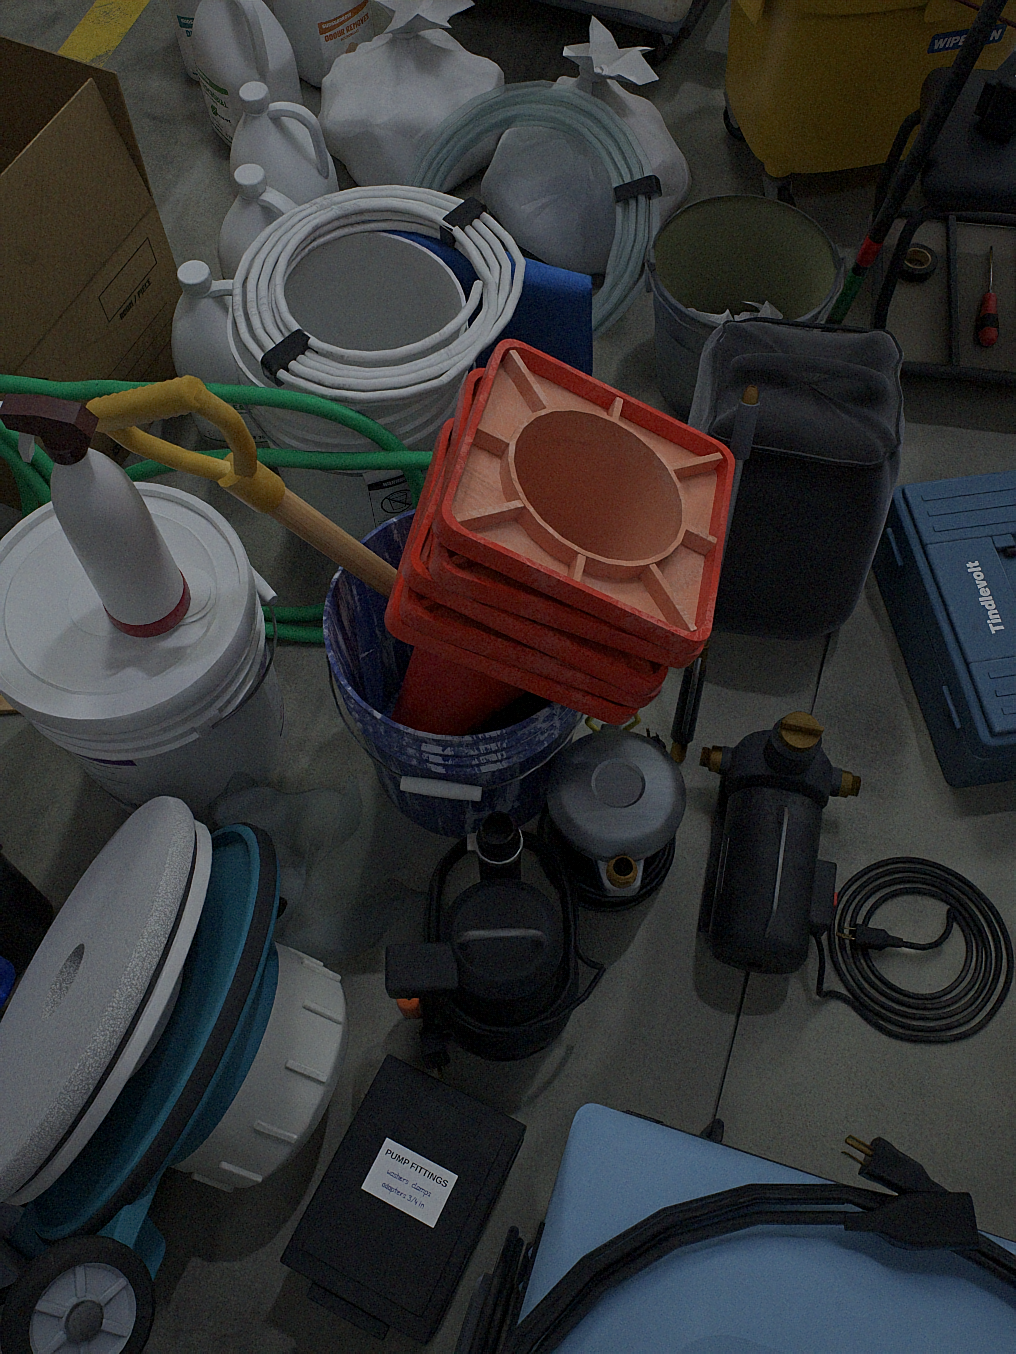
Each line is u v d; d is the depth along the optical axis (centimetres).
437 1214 124.9
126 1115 118.4
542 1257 87.0
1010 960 149.1
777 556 154.6
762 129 194.2
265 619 171.6
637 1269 82.7
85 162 155.2
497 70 206.6
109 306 168.0
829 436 138.7
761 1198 84.8
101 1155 118.4
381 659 156.3
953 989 147.7
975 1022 146.5
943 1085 143.2
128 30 233.0
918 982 148.8
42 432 104.2
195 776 145.1
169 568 124.5
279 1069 121.6
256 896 117.5
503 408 116.9
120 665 128.9
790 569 156.5
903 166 161.5
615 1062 144.8
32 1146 105.1
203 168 215.5
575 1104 142.6
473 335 146.8
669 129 219.0
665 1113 142.1
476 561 106.1
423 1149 127.8
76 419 102.8
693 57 228.0
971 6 170.4
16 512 181.9
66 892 155.0
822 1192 84.8
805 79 181.9
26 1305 98.5
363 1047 145.8
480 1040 138.8
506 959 125.3
